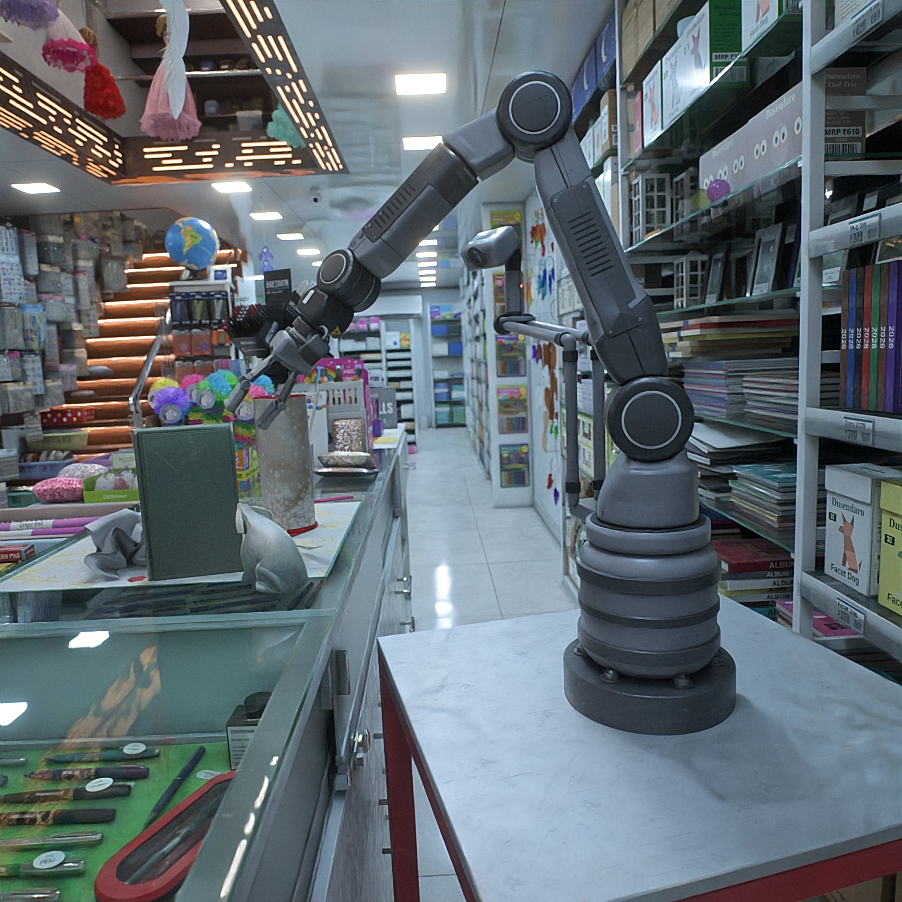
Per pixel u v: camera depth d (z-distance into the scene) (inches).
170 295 154.05
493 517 199.59
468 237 257.26
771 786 26.15
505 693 34.55
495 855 23.28
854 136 47.33
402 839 42.85
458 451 339.41
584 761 28.46
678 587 29.85
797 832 23.57
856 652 49.19
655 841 23.55
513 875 22.33
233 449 38.03
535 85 29.33
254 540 35.50
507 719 32.06
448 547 170.55
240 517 35.59
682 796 25.87
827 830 23.57
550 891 21.57
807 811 24.61
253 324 95.28
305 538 45.76
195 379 71.12
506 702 33.65
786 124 51.42
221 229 219.31
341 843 30.78
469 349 346.22
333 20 87.33
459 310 436.41
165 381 70.10
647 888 21.48
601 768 27.91
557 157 29.96
